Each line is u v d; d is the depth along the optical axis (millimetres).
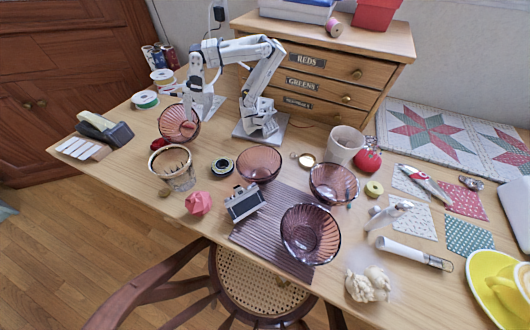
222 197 408
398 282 318
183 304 872
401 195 427
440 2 504
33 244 1012
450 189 441
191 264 978
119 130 467
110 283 914
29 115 938
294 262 328
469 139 545
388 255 345
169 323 295
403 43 409
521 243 351
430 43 571
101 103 1012
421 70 629
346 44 397
